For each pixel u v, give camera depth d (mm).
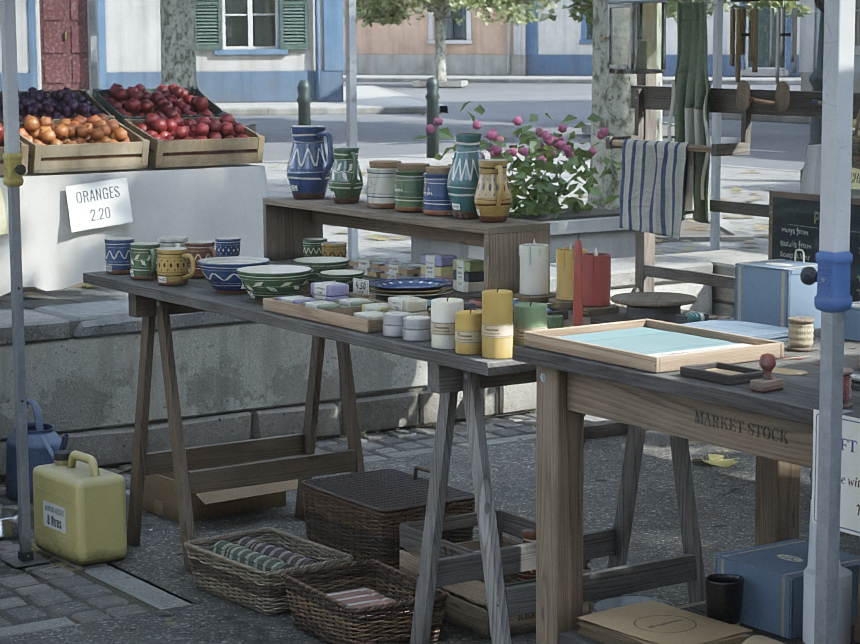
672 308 4619
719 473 6734
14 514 6034
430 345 4402
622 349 3945
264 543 5390
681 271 7190
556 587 4128
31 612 5187
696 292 8214
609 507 6268
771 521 4449
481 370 4196
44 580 5506
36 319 6736
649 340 4059
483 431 4393
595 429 7311
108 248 5674
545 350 4059
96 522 5603
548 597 4149
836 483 3083
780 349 3950
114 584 5447
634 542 5844
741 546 5791
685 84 6999
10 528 5929
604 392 3985
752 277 4341
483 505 4387
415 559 5174
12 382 6662
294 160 5890
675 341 4044
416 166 5459
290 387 7235
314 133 5879
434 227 5535
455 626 5038
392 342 4462
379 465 6883
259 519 6139
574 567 4145
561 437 4089
